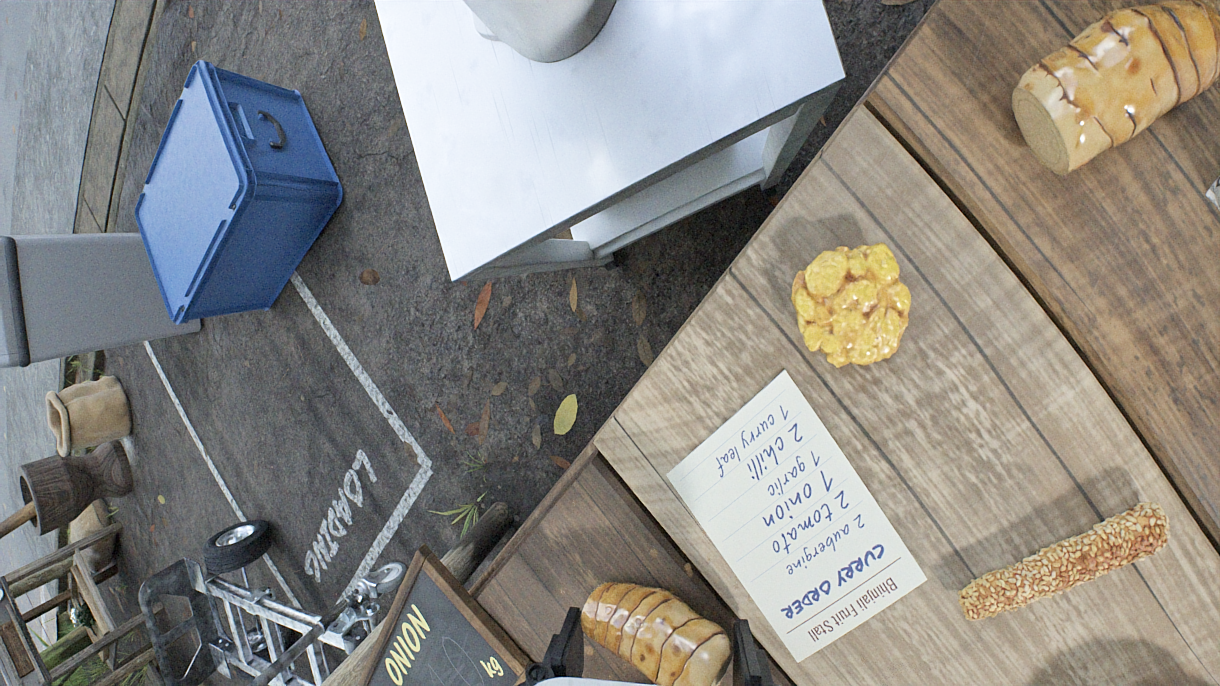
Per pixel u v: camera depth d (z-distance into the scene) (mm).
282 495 1595
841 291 165
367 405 1372
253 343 1527
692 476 209
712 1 347
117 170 1673
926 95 159
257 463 1619
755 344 193
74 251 1159
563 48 379
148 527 2100
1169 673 153
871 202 171
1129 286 144
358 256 1301
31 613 1927
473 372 1223
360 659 726
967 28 151
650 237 1016
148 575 2209
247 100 1097
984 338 165
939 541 180
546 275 1113
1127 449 151
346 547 1510
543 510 275
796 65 335
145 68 1507
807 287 171
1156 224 138
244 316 1525
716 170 746
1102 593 160
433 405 1282
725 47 349
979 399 168
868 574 190
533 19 342
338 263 1331
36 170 1994
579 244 784
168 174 1095
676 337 205
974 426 170
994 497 170
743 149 728
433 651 276
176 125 1057
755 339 193
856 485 186
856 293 163
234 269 1192
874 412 182
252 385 1563
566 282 1096
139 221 1174
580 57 387
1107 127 119
